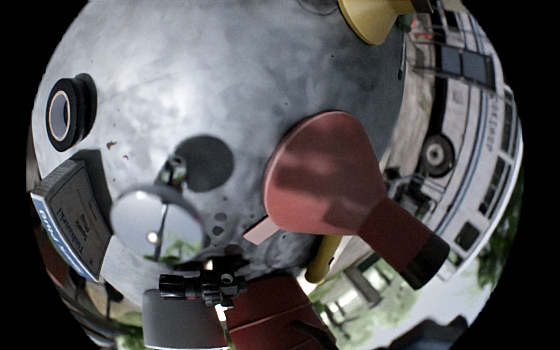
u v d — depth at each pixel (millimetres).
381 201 96
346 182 104
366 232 95
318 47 101
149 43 53
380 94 153
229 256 161
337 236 195
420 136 2158
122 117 66
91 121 51
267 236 165
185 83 79
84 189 55
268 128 118
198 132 97
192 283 121
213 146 106
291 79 107
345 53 111
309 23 87
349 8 78
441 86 2185
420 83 1486
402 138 1729
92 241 53
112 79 50
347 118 128
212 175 115
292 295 194
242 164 122
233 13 66
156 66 64
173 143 92
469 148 1216
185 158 101
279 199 128
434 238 55
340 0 75
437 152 2001
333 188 107
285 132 125
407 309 3980
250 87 98
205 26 65
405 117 1563
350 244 2497
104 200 76
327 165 109
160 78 70
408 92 1392
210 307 174
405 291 5508
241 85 95
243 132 111
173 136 90
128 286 119
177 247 57
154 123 80
